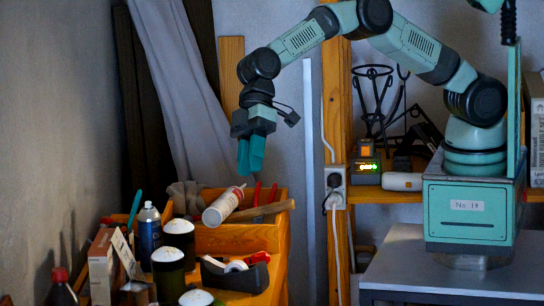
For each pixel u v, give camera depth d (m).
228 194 4.001
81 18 4.029
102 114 4.279
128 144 4.450
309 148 4.630
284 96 4.638
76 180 3.931
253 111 3.242
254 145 3.226
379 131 4.517
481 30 4.530
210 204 4.178
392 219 4.721
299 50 3.353
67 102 3.856
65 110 3.834
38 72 3.575
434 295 3.624
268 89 3.280
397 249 3.851
